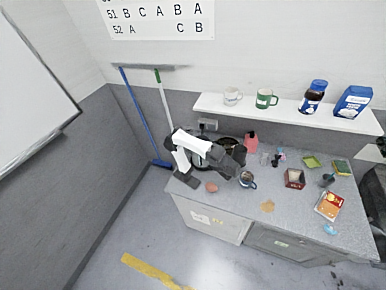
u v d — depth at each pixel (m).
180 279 1.410
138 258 1.551
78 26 1.082
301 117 0.816
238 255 1.483
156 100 1.329
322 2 0.619
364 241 0.755
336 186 0.945
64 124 1.126
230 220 1.049
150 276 1.446
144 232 1.705
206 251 1.531
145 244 1.626
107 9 0.925
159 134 1.678
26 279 1.104
